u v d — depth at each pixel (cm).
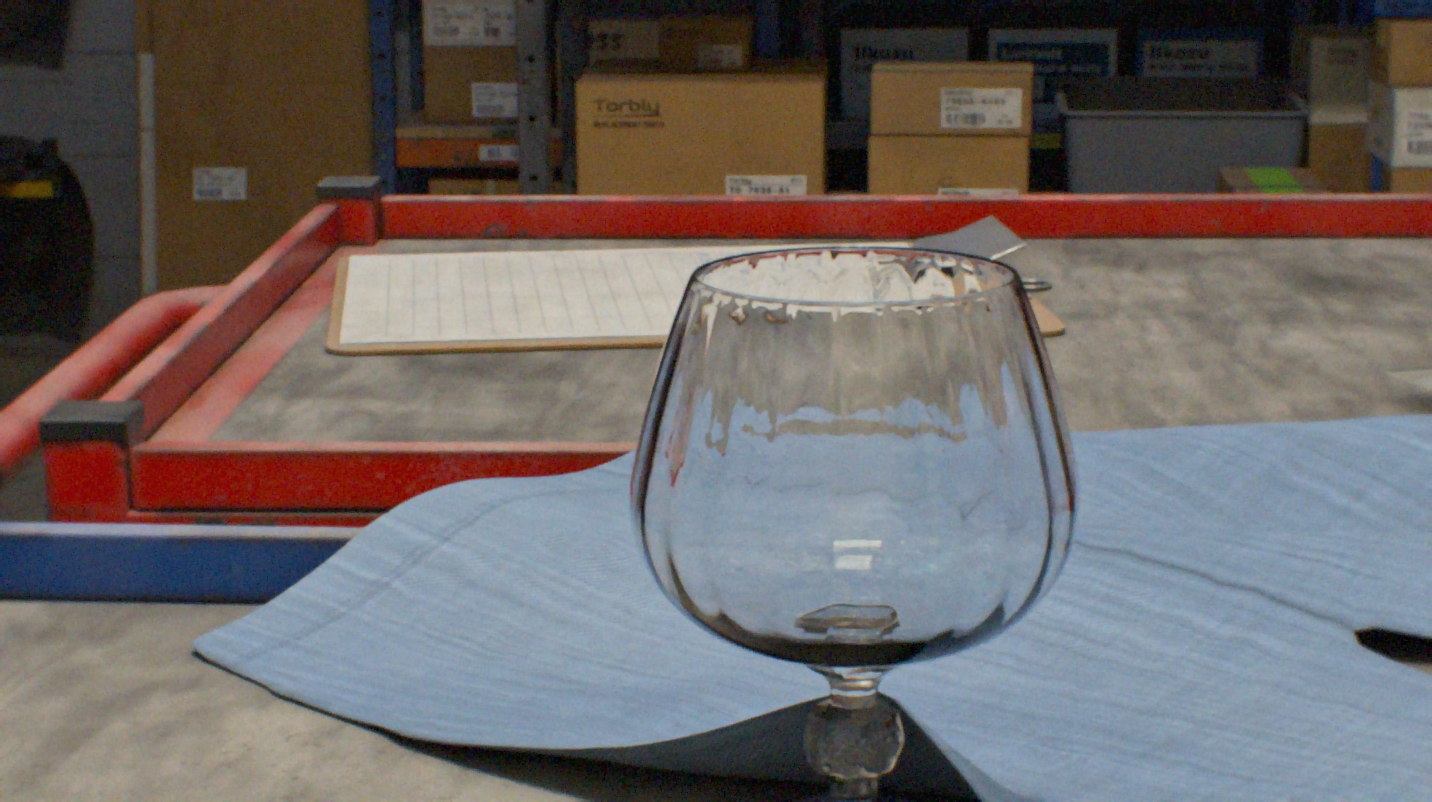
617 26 519.6
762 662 79.1
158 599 87.2
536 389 114.9
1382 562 82.1
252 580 86.8
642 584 83.4
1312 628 79.7
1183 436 96.3
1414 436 95.9
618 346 122.3
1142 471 93.9
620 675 78.6
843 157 565.8
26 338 584.7
